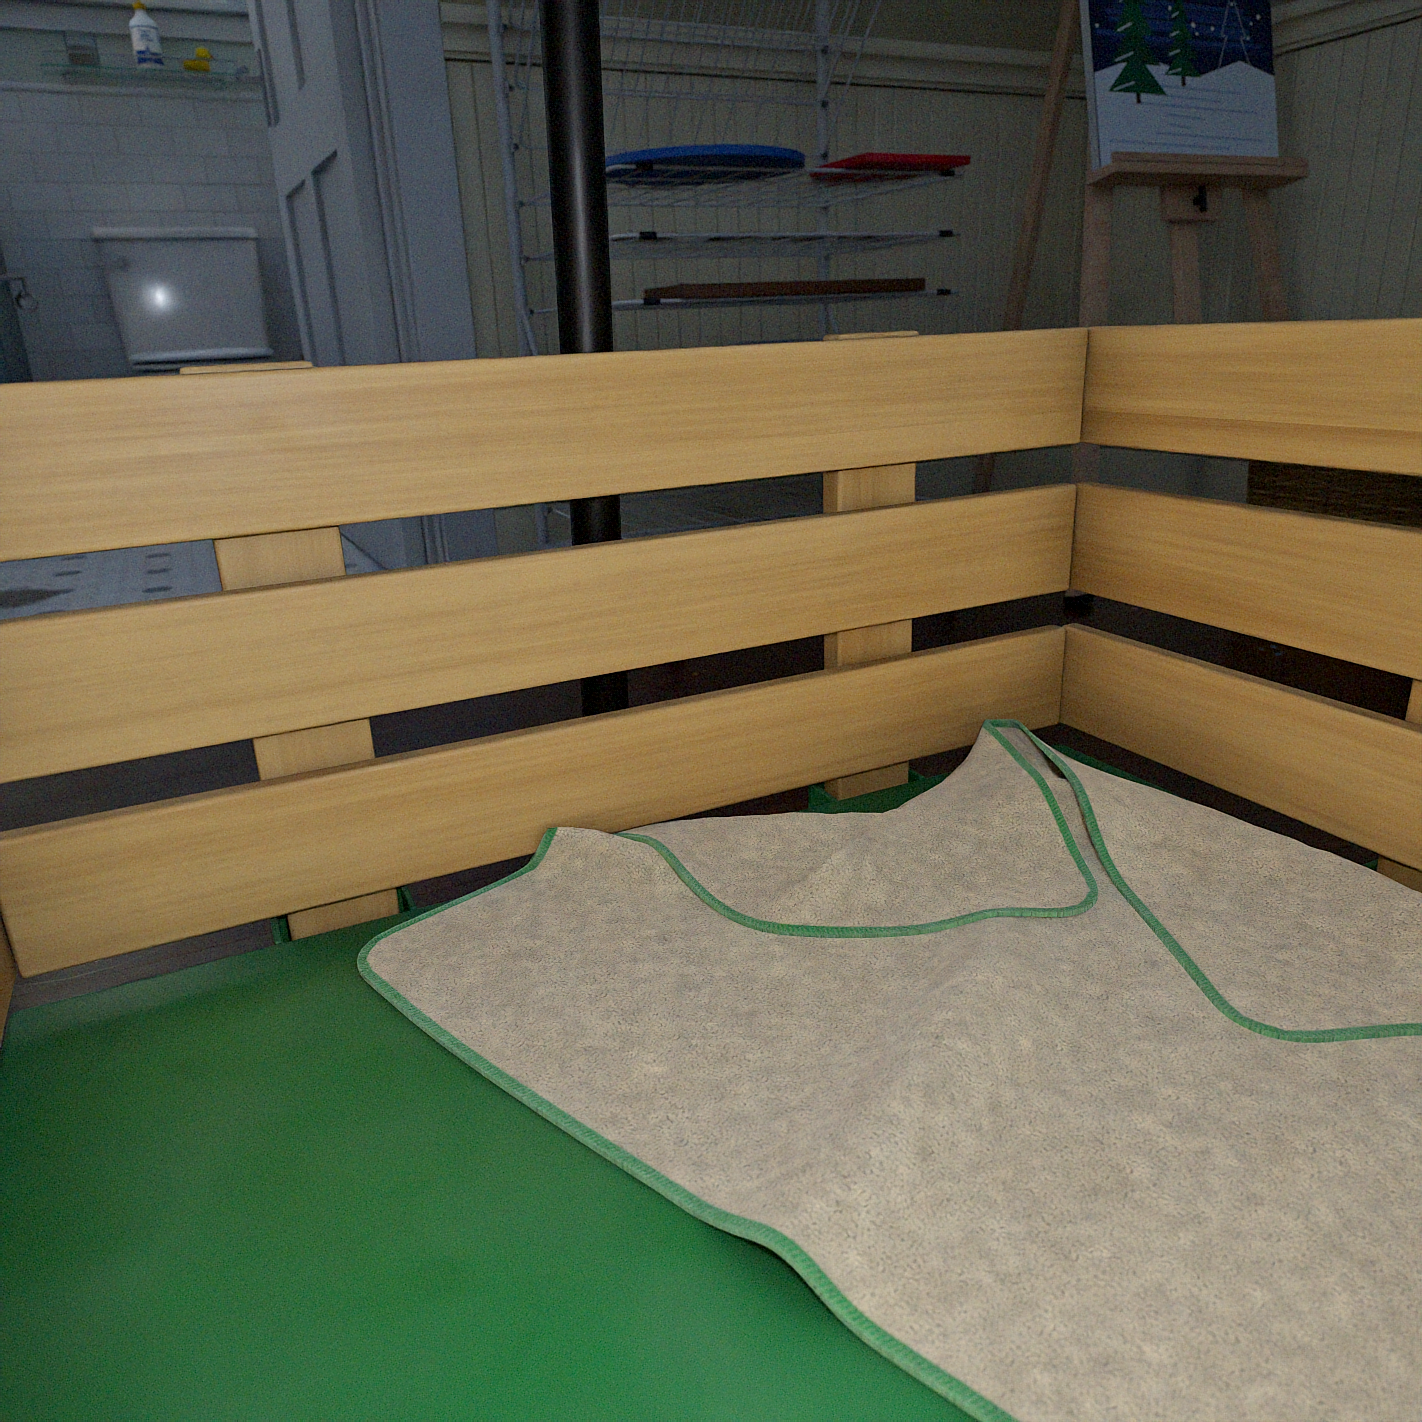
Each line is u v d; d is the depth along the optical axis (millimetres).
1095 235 1676
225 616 343
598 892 408
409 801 388
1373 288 1849
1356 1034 308
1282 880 388
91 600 2086
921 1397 214
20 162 3069
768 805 1066
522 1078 308
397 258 1798
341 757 383
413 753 389
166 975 370
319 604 355
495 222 1805
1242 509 414
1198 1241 244
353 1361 227
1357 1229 245
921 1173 259
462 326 1814
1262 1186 258
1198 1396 210
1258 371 396
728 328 2042
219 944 861
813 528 431
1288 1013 318
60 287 3194
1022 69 2142
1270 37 1774
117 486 320
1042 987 331
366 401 343
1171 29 1682
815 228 2062
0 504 308
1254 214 1821
